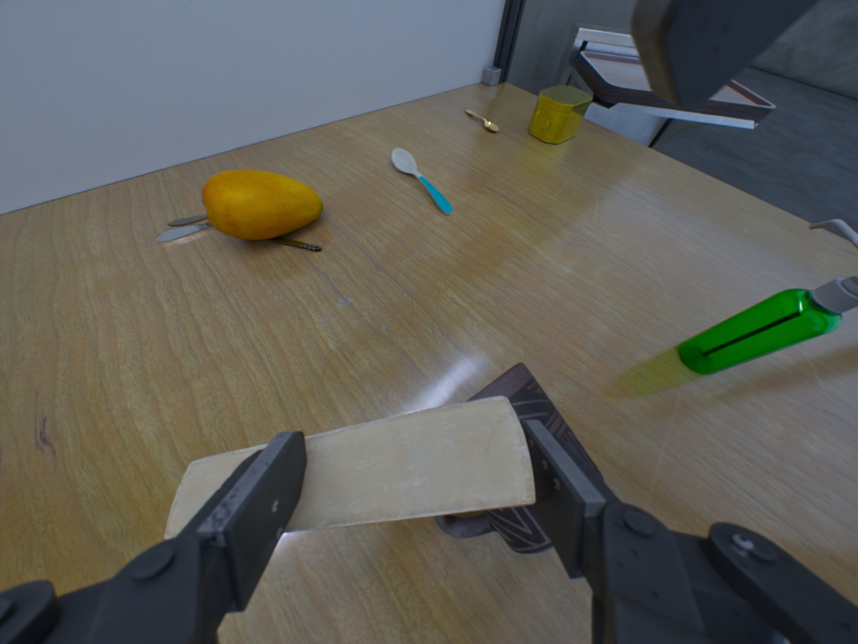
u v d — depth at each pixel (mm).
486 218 473
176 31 385
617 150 656
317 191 473
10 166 364
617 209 521
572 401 309
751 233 517
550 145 640
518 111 731
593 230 480
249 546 60
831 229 1982
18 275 335
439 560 225
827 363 367
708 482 275
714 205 560
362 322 341
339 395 290
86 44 344
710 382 337
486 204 494
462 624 206
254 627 196
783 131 2974
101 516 222
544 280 405
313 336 325
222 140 500
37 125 358
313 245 397
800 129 3057
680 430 301
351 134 589
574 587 223
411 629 203
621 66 902
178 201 431
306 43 490
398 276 386
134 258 364
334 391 292
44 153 376
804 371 357
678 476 275
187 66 413
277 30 454
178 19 379
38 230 376
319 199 407
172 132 449
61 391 269
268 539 68
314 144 555
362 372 306
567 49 979
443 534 235
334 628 200
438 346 332
